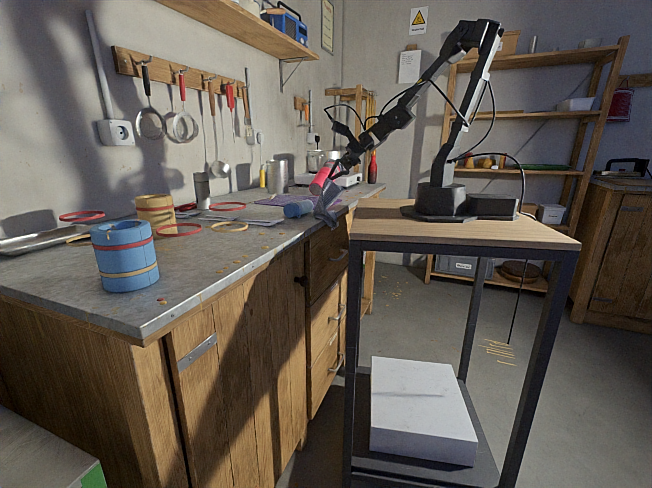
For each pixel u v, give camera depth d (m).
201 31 1.180
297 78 1.891
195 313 0.490
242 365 0.668
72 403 0.607
